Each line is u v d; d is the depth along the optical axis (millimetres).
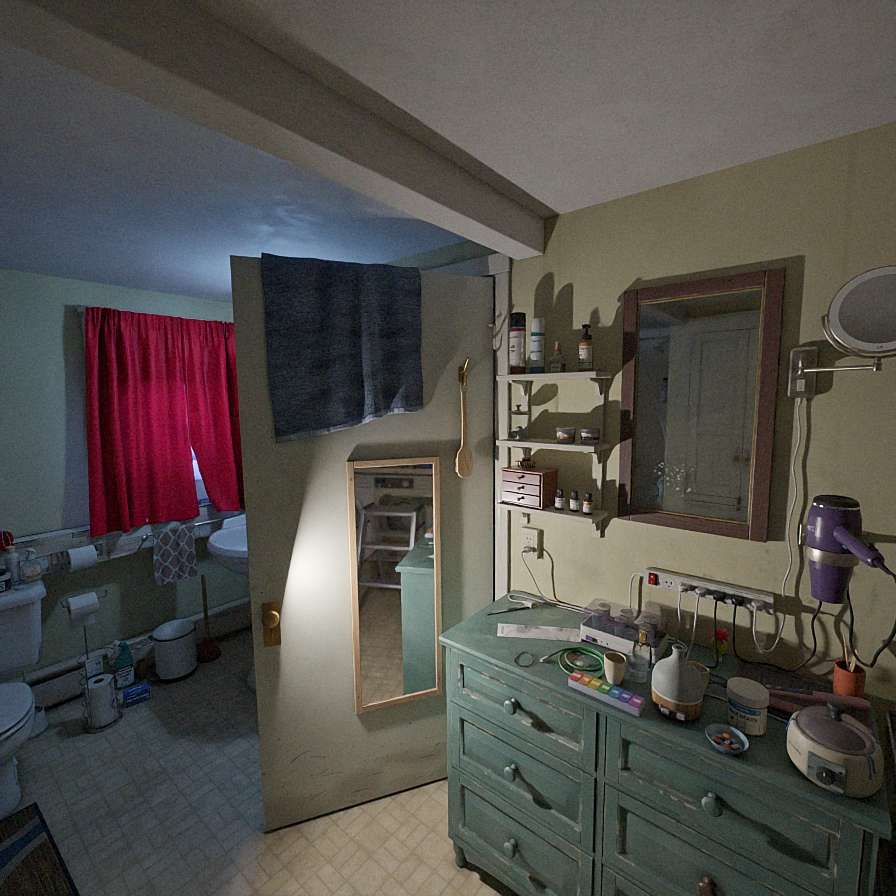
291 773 1671
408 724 1810
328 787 1724
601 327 1505
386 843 1626
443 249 1887
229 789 1856
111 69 686
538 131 1067
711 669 1266
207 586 2961
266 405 1518
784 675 1228
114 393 2392
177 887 1486
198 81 726
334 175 1021
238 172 1249
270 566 1573
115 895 1464
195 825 1701
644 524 1476
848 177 1098
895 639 1121
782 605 1261
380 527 1684
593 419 1551
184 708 2344
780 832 922
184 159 1178
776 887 935
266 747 1631
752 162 1213
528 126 1047
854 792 849
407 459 1686
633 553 1507
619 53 826
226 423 2822
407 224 1638
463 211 1253
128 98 937
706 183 1282
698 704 1060
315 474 1593
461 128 1053
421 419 1702
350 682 1712
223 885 1491
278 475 1552
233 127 836
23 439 2237
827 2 722
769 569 1272
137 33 660
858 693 1095
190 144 1109
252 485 1528
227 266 2140
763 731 1017
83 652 2476
